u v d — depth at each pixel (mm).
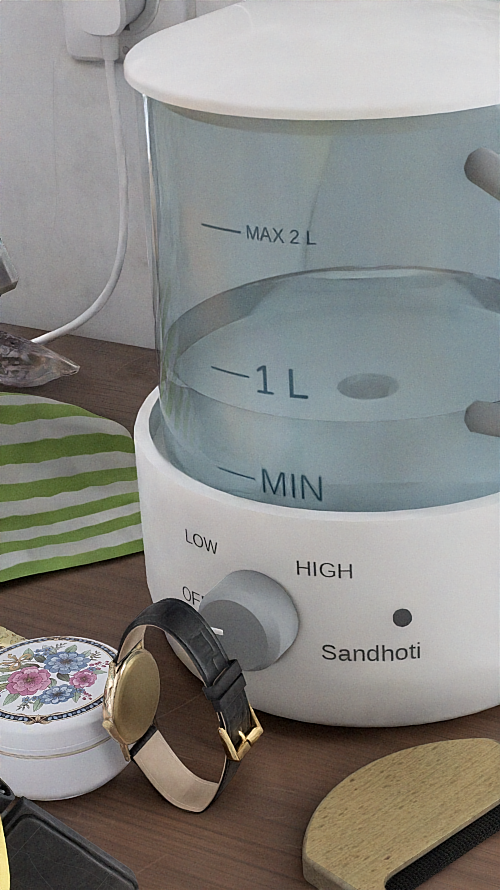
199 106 571
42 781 620
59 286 1061
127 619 741
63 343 1025
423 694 637
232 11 627
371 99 553
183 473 644
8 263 342
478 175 561
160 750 631
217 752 652
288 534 613
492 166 557
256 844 602
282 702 651
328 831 592
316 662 633
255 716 611
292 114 555
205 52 595
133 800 628
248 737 606
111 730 608
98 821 618
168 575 666
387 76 562
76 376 980
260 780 635
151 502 663
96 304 1000
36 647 655
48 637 663
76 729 613
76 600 758
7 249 1070
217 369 615
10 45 1007
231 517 623
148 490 664
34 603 757
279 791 628
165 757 631
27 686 629
